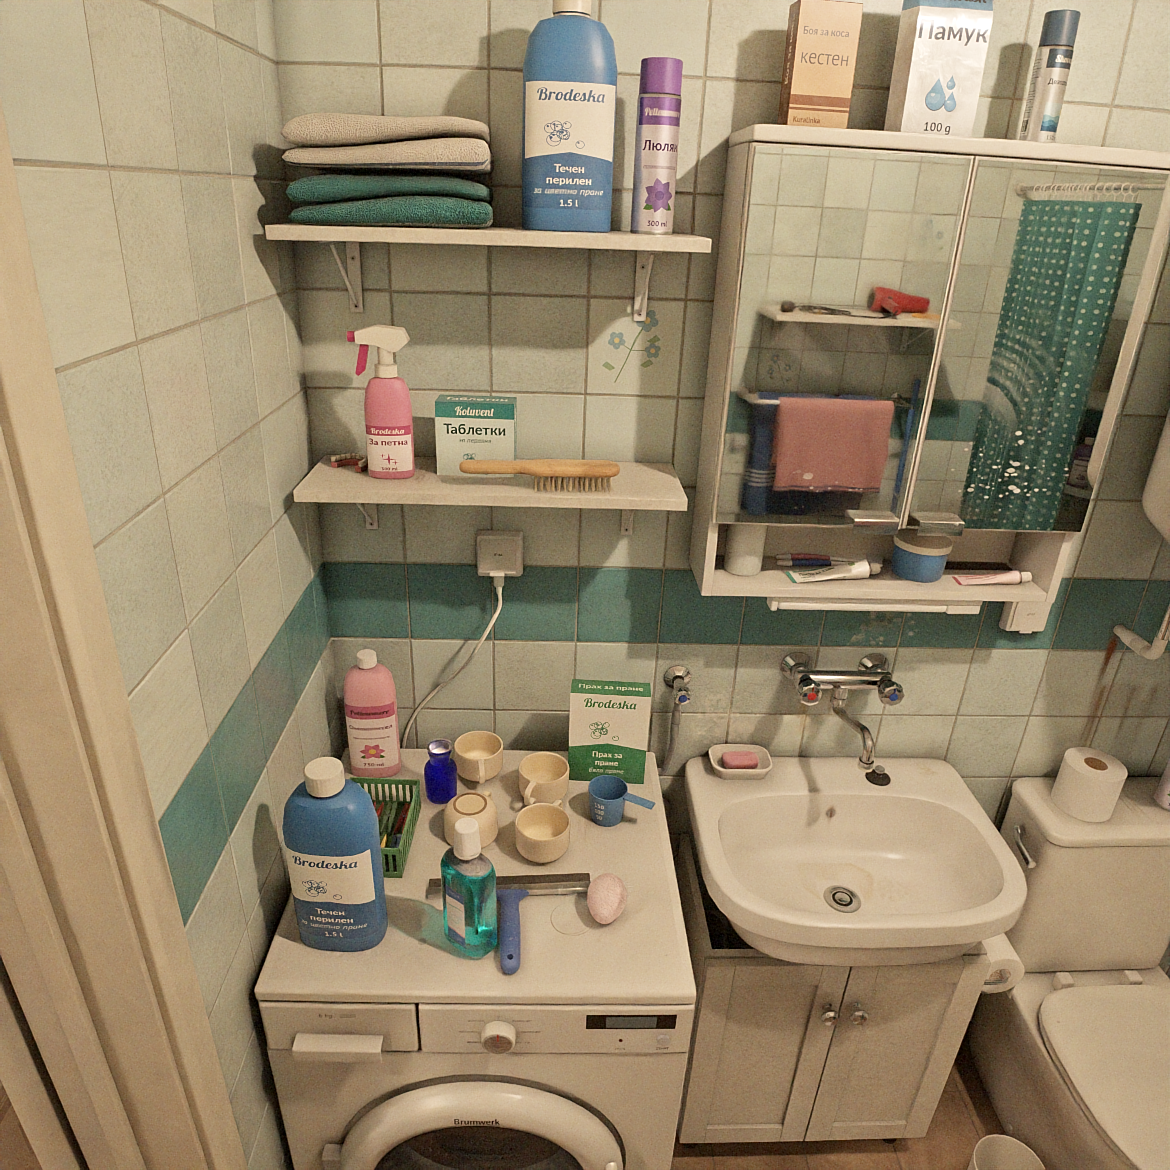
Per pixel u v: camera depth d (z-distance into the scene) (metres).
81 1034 0.844
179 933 0.876
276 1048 1.137
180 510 0.880
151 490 0.814
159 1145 0.948
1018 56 1.149
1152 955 1.674
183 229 0.865
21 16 0.579
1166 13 1.126
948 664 1.579
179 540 0.880
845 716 1.488
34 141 0.605
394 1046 1.138
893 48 1.143
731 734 1.634
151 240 0.796
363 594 1.485
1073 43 1.057
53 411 0.634
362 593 1.484
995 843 1.440
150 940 0.817
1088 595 1.523
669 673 1.563
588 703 1.447
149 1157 0.958
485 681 1.568
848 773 1.612
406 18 1.114
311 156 1.027
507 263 1.255
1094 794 1.532
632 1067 1.175
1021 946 1.651
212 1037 0.965
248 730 1.099
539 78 1.036
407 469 1.262
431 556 1.457
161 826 0.847
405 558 1.460
